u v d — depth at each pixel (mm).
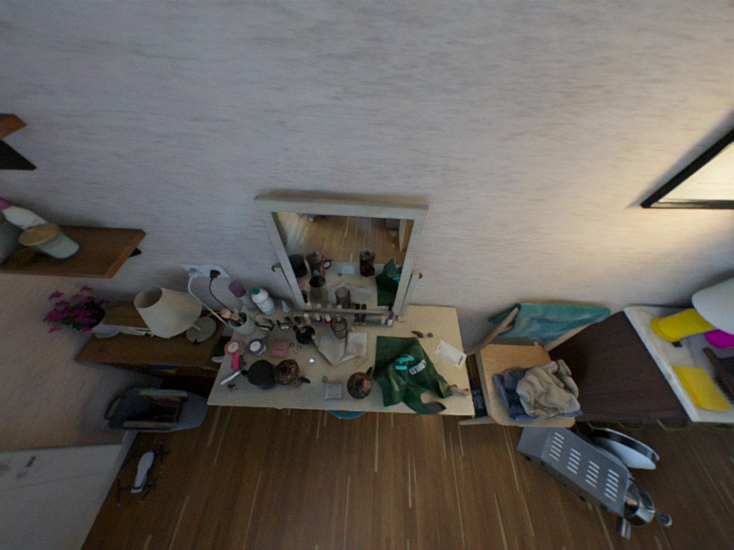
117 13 337
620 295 971
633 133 449
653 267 803
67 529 993
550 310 970
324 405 842
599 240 700
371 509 1235
